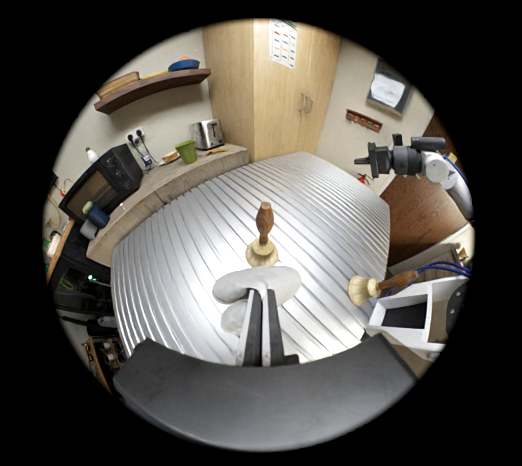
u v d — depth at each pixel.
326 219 0.319
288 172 0.469
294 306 0.197
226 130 0.579
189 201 0.360
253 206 0.352
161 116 0.330
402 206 0.529
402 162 0.110
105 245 0.237
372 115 0.316
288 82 0.264
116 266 0.208
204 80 0.283
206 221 0.309
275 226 0.315
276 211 0.330
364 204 0.382
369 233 0.295
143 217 0.359
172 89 0.227
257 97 0.296
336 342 0.144
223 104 0.410
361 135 0.513
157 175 0.417
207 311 0.187
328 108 0.539
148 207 0.356
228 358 0.137
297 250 0.264
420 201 0.344
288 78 0.241
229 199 0.358
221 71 0.209
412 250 0.539
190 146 0.365
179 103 0.337
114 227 0.254
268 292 0.075
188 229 0.306
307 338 0.158
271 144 0.586
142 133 0.308
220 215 0.336
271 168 0.487
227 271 0.238
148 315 0.159
